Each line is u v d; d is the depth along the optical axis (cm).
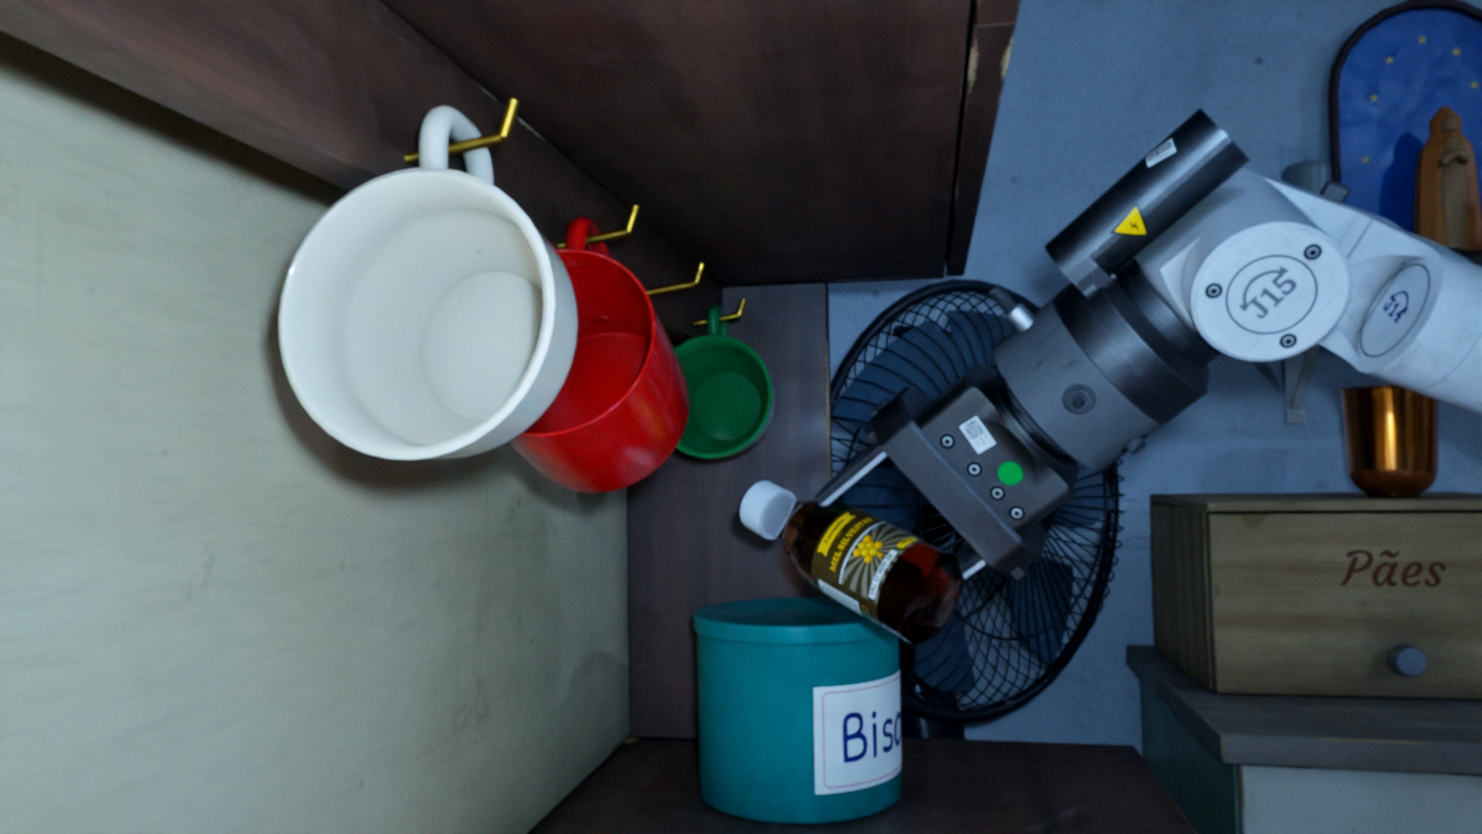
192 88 25.9
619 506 90.6
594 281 49.8
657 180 57.5
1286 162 134.9
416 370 37.8
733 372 82.2
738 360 80.4
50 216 32.5
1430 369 51.0
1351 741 89.7
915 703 102.3
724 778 72.1
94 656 33.8
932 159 54.3
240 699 40.7
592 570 83.0
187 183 38.5
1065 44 139.9
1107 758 84.4
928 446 58.7
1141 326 52.0
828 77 42.5
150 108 36.8
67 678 32.8
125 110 35.6
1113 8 139.1
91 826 33.6
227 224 40.6
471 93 41.4
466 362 37.8
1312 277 47.1
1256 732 91.9
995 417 57.0
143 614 35.9
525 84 42.7
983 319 111.7
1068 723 137.0
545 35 37.9
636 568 92.5
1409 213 131.5
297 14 30.0
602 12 36.1
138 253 36.0
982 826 69.2
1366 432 110.8
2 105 31.0
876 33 38.2
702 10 36.0
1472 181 124.4
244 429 41.2
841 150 52.5
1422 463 108.8
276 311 43.4
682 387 50.4
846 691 70.5
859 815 70.6
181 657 37.6
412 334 37.9
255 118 28.2
